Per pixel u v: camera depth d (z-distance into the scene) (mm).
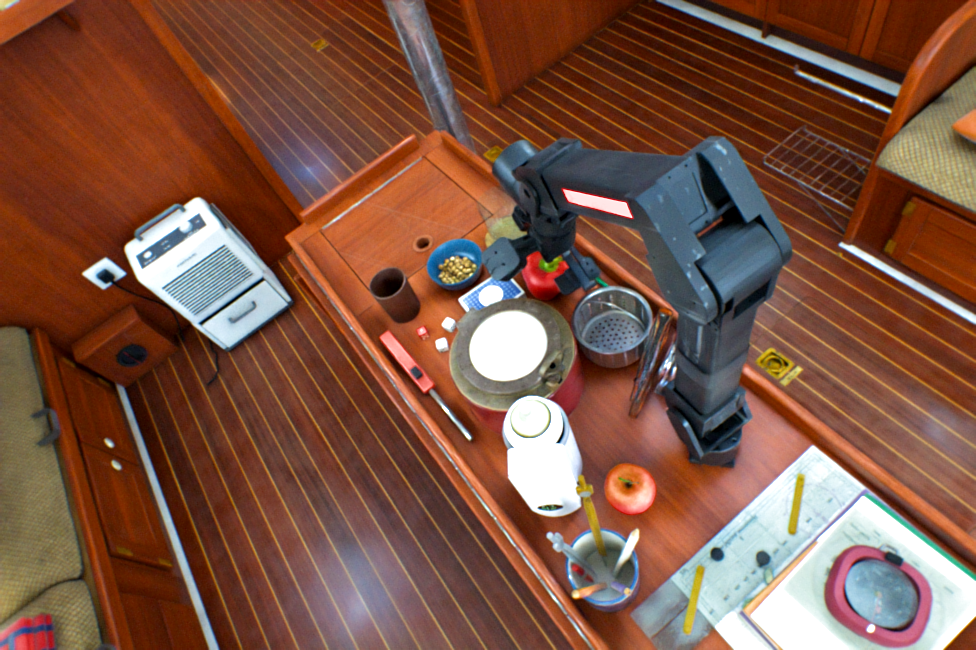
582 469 781
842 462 708
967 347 1455
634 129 2133
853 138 1873
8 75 1437
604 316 894
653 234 436
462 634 1393
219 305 1902
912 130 1333
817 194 1796
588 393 835
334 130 2580
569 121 2240
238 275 1875
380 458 1688
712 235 452
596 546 699
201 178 1869
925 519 641
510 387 743
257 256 1976
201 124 1770
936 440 1364
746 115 2036
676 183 443
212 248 1765
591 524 624
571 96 2313
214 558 1650
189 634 1459
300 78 2874
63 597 1252
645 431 787
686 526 713
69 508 1437
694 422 654
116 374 2022
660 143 2066
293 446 1780
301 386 1892
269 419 1854
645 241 455
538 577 740
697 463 747
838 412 1449
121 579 1409
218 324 1940
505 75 2335
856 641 588
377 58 2800
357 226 1134
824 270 1658
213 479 1788
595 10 2407
